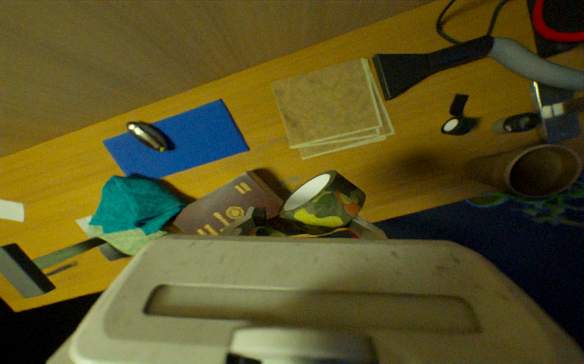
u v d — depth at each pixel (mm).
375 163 385
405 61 314
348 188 137
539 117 347
